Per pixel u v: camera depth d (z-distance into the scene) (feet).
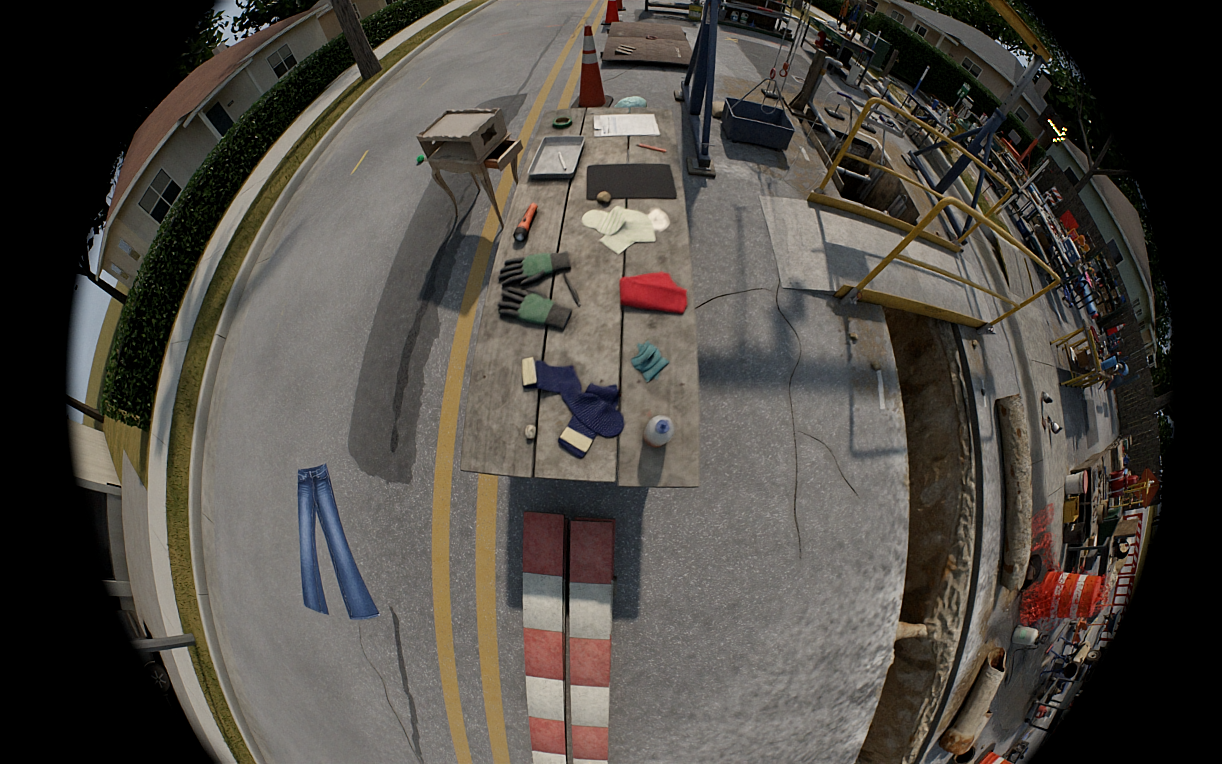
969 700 2.765
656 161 4.137
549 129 4.415
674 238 3.705
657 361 3.222
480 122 4.731
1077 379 5.125
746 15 12.807
